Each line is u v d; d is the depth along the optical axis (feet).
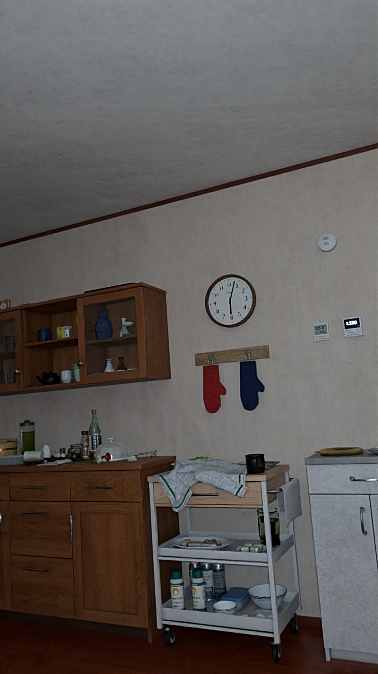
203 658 7.658
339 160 9.020
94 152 8.396
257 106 7.432
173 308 10.152
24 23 5.583
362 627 7.104
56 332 10.635
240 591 8.533
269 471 7.955
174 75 6.620
